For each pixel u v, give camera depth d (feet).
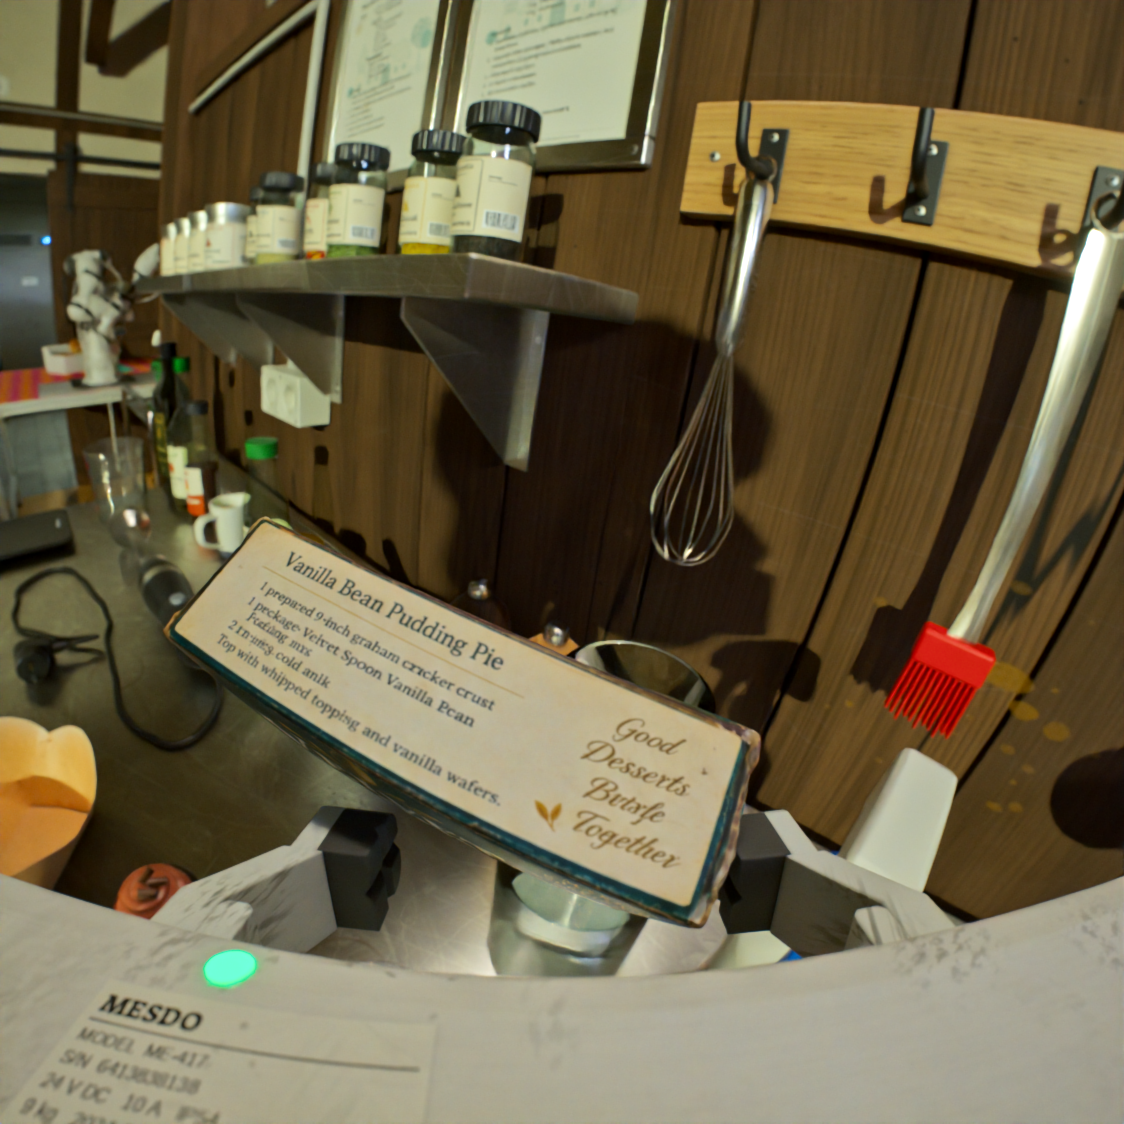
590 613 1.591
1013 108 0.626
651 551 1.425
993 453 0.837
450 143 1.068
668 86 1.003
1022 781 0.907
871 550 1.042
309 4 1.634
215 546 2.338
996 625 0.900
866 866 0.415
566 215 1.281
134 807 1.145
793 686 1.234
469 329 1.264
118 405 9.670
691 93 0.979
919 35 0.670
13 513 6.662
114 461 9.985
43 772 1.049
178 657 1.598
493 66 1.247
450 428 1.780
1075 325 0.581
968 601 0.791
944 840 1.046
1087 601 0.773
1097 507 0.731
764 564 1.211
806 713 1.226
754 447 1.155
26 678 1.382
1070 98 0.562
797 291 0.995
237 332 2.364
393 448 2.015
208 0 2.400
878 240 0.851
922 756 0.577
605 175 1.177
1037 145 0.593
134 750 1.309
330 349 2.081
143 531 2.307
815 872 0.242
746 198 0.875
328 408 2.250
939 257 0.800
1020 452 0.804
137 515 2.284
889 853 0.428
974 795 0.984
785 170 0.877
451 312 1.199
